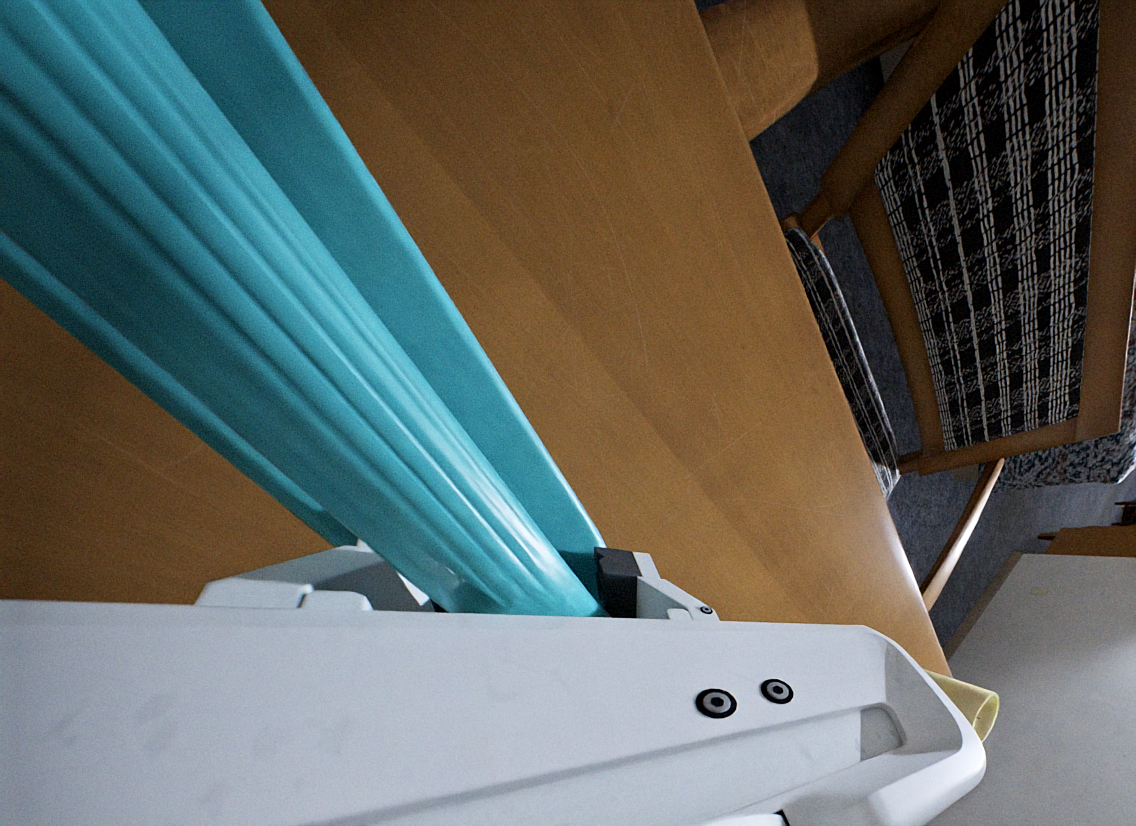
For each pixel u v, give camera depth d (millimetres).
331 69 130
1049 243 442
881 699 96
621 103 179
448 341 69
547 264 180
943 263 487
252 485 145
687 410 243
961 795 74
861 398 640
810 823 57
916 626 551
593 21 166
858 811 55
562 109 168
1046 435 631
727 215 224
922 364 617
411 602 71
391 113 140
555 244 179
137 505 131
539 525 90
